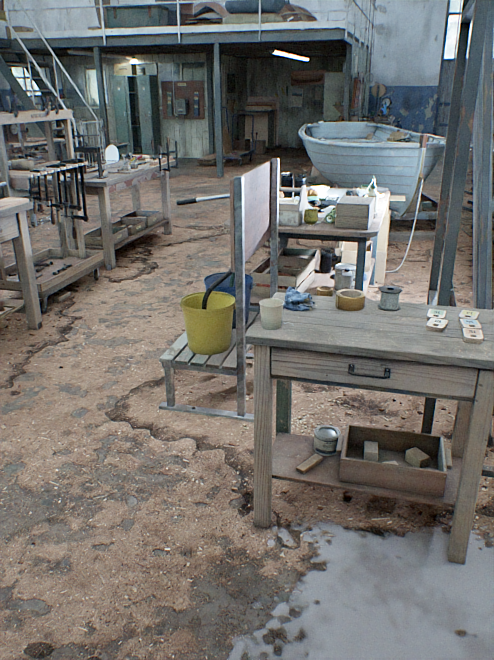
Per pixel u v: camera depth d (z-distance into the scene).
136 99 13.284
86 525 2.178
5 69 10.041
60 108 10.874
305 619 1.786
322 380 1.882
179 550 2.057
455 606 1.826
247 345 2.954
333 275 4.185
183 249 5.888
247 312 3.178
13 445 2.671
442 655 1.669
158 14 9.932
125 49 11.463
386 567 1.976
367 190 4.238
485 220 2.187
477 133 2.342
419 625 1.763
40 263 4.739
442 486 1.987
